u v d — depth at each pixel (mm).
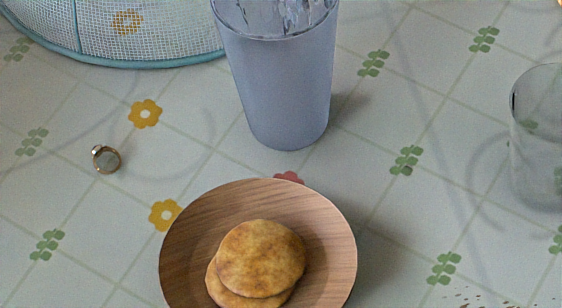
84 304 943
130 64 1054
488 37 1096
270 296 942
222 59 1069
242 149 1023
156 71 1059
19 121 1026
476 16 1107
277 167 1016
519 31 1101
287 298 945
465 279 973
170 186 1001
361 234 988
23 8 1089
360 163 1022
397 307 957
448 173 1022
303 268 951
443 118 1049
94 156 1002
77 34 1037
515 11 1113
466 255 984
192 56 1060
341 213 974
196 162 1014
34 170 1002
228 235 960
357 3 1108
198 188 1002
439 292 966
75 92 1044
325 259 966
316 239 975
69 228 976
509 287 971
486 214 1004
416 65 1076
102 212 985
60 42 1055
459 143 1037
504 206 1009
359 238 986
